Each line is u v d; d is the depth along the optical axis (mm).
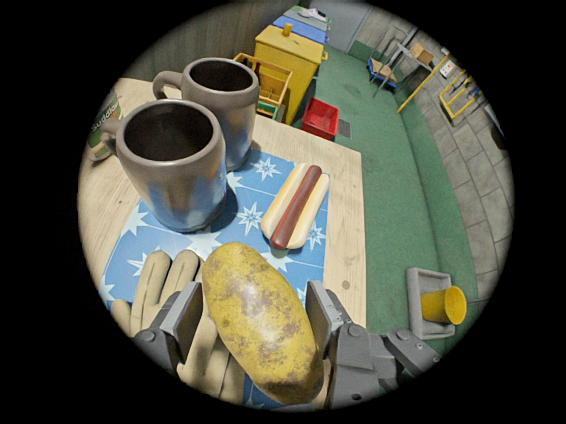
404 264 1396
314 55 1146
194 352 155
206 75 218
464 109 1553
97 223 194
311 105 1864
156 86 203
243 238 247
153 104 145
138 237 204
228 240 239
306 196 265
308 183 272
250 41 1221
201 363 153
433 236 1659
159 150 195
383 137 2159
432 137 1984
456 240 1434
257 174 301
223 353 165
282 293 95
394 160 2007
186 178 139
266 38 1063
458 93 1624
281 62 1145
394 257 1395
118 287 173
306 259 262
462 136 1606
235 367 173
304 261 260
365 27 2805
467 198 1437
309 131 1649
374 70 2787
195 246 223
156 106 148
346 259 286
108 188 217
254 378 78
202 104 181
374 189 1673
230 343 82
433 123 2011
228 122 204
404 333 66
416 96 2407
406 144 2283
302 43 1196
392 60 3133
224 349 167
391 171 1891
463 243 1367
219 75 226
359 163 404
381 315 1145
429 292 1337
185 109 164
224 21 706
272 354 78
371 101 2534
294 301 97
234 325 83
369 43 3035
